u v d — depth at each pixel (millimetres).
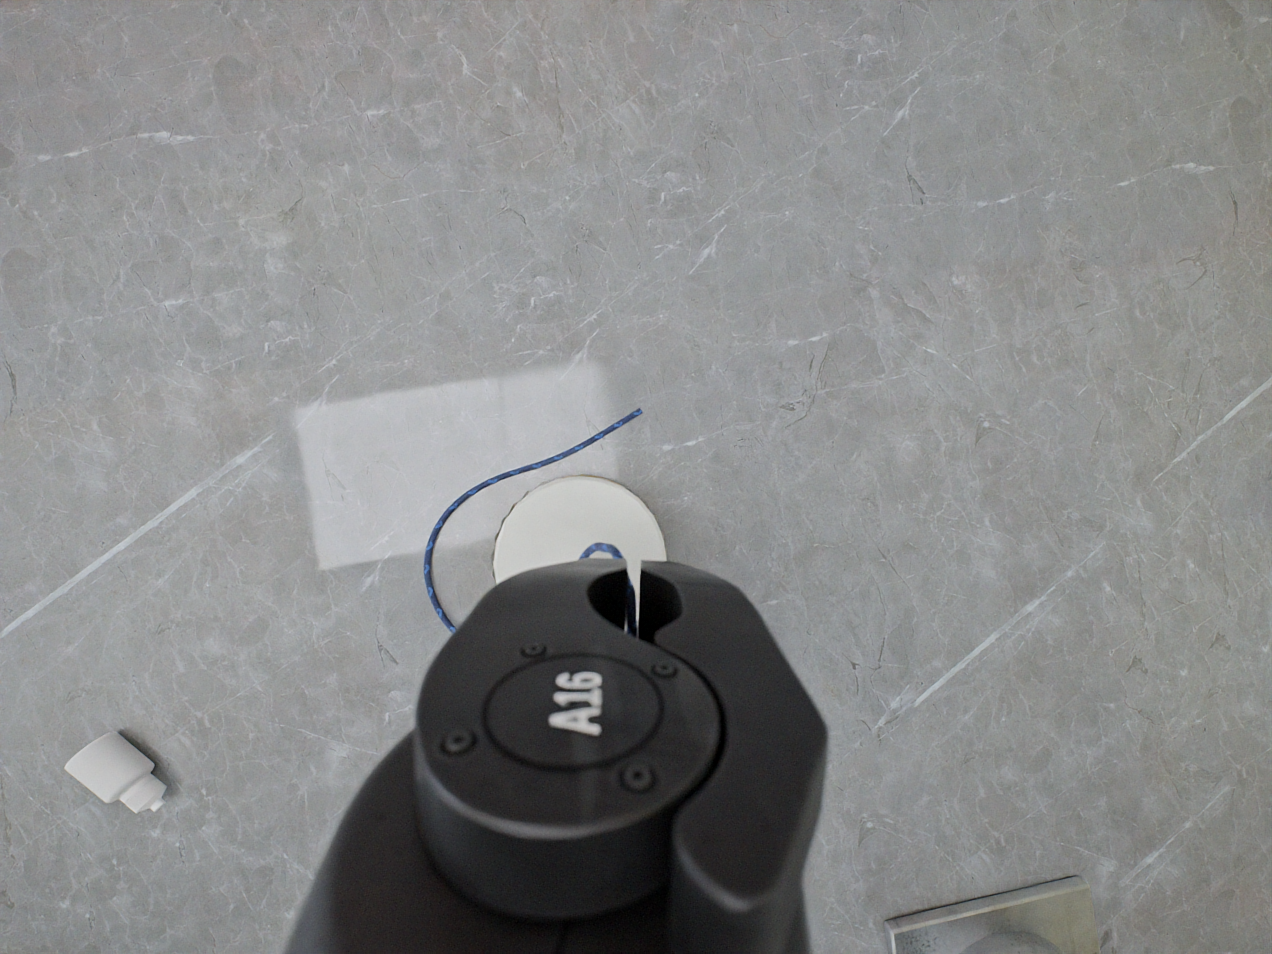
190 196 276
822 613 305
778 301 301
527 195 290
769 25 299
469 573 289
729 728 64
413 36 284
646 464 296
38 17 270
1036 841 316
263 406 280
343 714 284
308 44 280
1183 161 320
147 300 275
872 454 306
